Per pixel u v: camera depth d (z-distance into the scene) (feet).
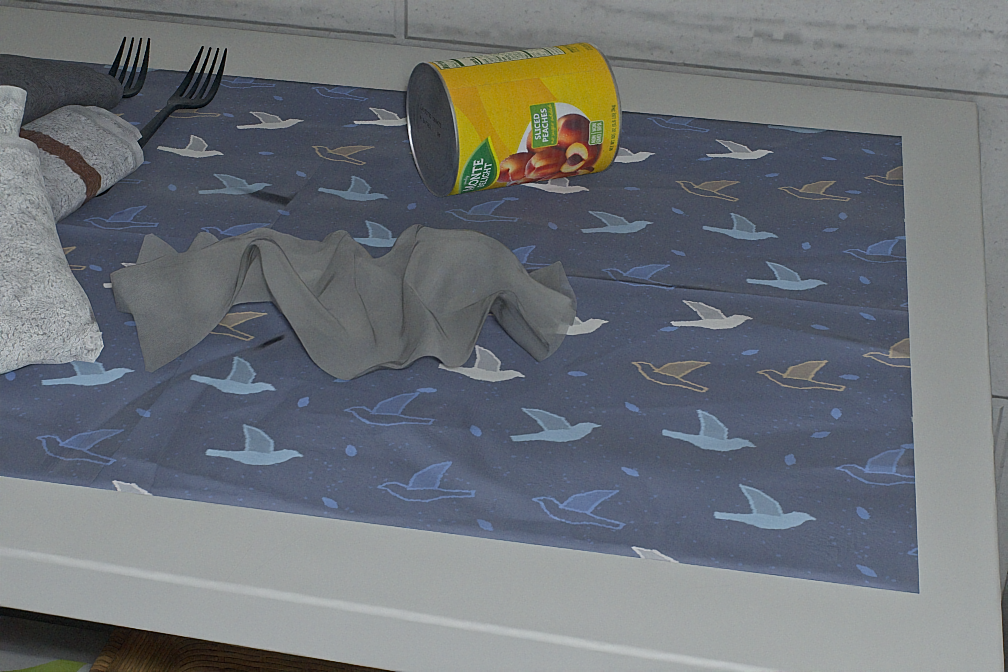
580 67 3.260
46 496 2.411
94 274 2.990
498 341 2.819
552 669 2.193
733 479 2.484
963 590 2.274
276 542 2.330
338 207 3.250
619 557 2.319
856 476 2.499
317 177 3.367
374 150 3.489
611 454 2.534
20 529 2.342
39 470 2.462
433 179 3.299
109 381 2.680
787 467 2.515
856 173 3.447
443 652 2.218
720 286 3.007
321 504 2.405
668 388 2.702
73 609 2.321
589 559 2.314
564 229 3.191
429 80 3.229
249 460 2.497
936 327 2.902
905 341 2.852
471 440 2.558
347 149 3.490
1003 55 3.769
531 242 3.140
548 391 2.685
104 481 2.441
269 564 2.287
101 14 4.191
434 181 3.297
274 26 4.108
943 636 2.190
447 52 4.004
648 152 3.514
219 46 4.002
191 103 3.658
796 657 2.147
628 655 2.157
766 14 3.840
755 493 2.455
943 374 2.766
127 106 3.662
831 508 2.427
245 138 3.527
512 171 3.242
